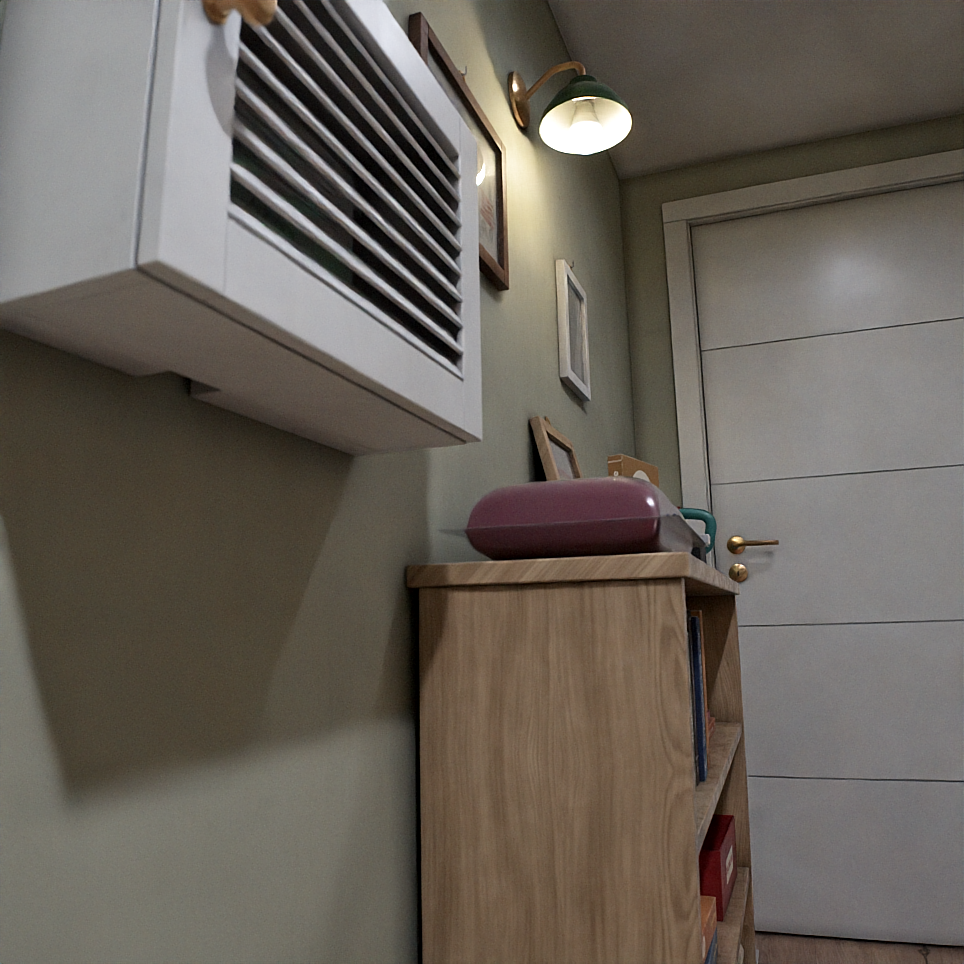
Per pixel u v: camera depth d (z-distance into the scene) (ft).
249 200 1.541
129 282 1.168
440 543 3.038
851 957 5.993
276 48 1.431
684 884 2.255
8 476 1.325
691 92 6.660
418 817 2.672
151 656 1.604
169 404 1.714
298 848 2.017
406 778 2.615
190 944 1.623
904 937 6.156
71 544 1.439
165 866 1.582
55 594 1.397
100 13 1.252
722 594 4.833
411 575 2.711
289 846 1.982
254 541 1.960
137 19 1.213
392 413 1.963
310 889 2.049
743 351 7.382
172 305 1.260
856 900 6.331
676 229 7.691
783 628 6.882
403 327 1.915
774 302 7.343
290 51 1.998
